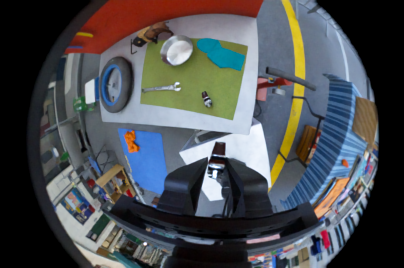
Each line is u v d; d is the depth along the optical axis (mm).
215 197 695
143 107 384
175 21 222
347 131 127
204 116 355
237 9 150
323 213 650
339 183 164
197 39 248
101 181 1145
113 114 433
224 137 506
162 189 1574
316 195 257
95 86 789
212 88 310
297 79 253
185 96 336
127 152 1412
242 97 306
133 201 60
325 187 231
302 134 817
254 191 61
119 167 1564
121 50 288
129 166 1537
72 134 1182
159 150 1242
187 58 248
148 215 51
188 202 69
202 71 293
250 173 77
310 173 338
